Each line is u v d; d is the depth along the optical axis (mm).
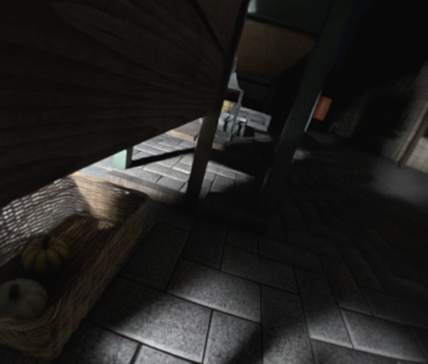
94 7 92
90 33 96
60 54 84
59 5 75
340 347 414
